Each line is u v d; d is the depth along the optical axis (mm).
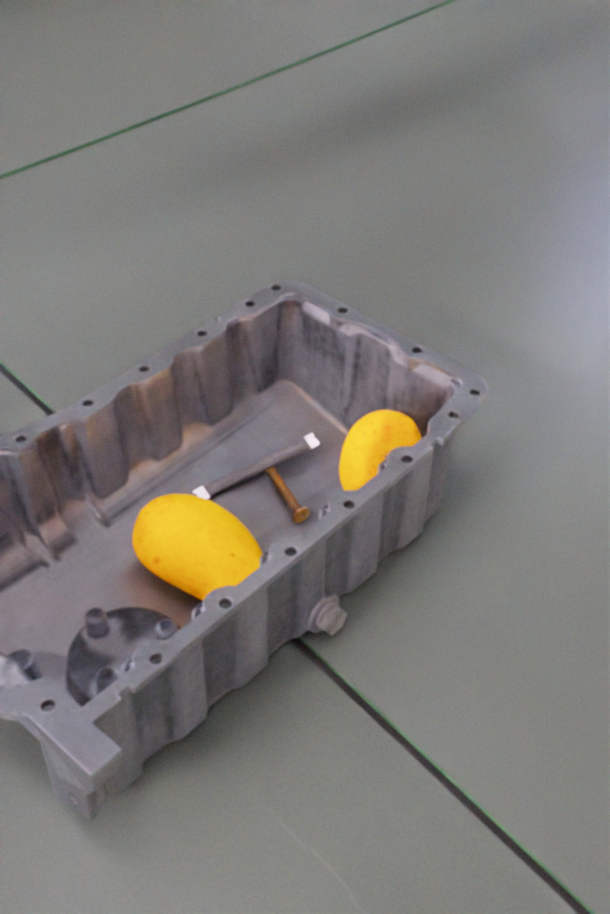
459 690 794
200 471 922
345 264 1175
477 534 900
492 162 1319
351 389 947
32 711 647
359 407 954
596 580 865
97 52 1533
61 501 862
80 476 861
